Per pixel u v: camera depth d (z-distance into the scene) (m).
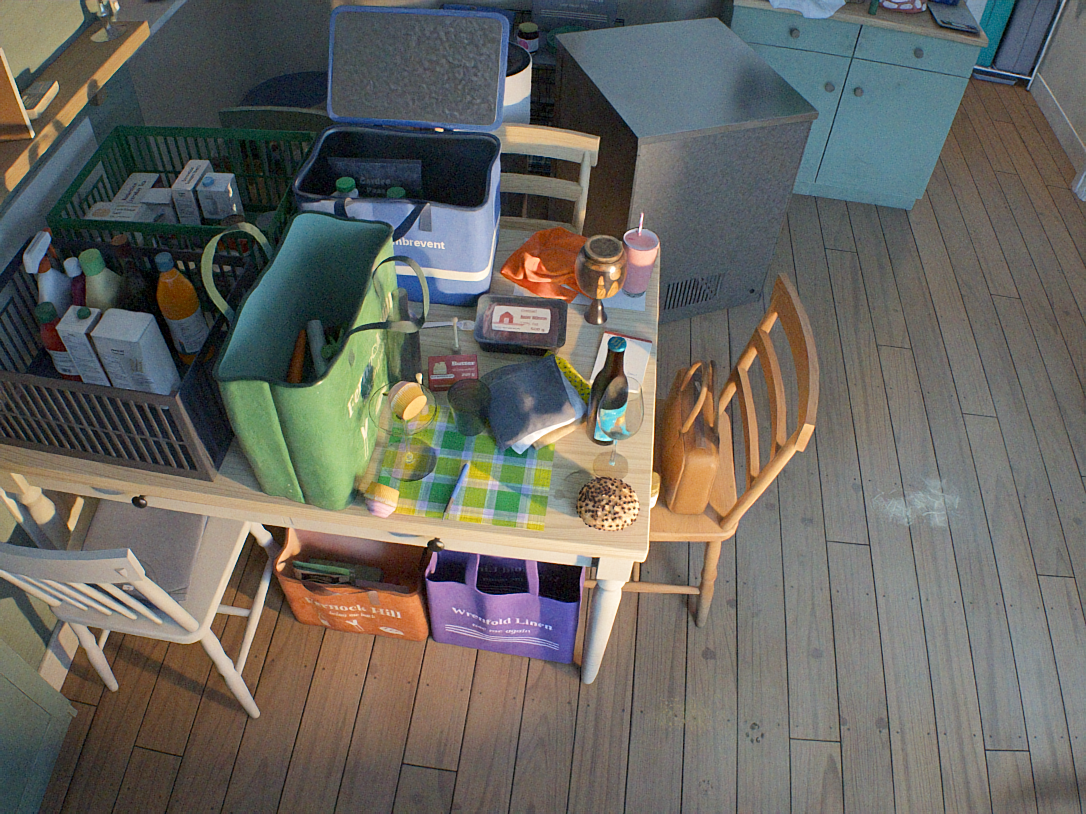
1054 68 4.009
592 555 1.523
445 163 1.883
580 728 2.019
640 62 2.521
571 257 1.947
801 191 3.444
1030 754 1.972
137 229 1.659
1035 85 4.199
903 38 2.808
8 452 1.565
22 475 1.661
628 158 2.357
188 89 3.029
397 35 1.749
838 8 2.779
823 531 2.407
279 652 2.109
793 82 3.014
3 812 1.613
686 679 2.109
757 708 2.062
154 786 1.861
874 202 3.432
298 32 3.491
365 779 1.914
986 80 4.296
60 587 1.477
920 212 3.432
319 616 2.104
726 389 2.021
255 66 3.603
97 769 1.872
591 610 1.779
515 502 1.548
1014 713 2.047
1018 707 2.058
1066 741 1.991
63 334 1.526
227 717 1.988
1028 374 2.850
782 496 2.482
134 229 1.659
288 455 1.404
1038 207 3.529
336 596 1.992
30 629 1.873
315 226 1.555
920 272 3.176
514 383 1.646
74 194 1.746
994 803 1.893
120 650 2.079
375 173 1.794
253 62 3.574
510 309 1.800
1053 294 3.144
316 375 1.618
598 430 1.603
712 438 1.785
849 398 2.740
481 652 2.139
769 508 2.453
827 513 2.448
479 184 1.916
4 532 1.753
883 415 2.699
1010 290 3.141
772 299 1.837
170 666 2.063
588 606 2.234
